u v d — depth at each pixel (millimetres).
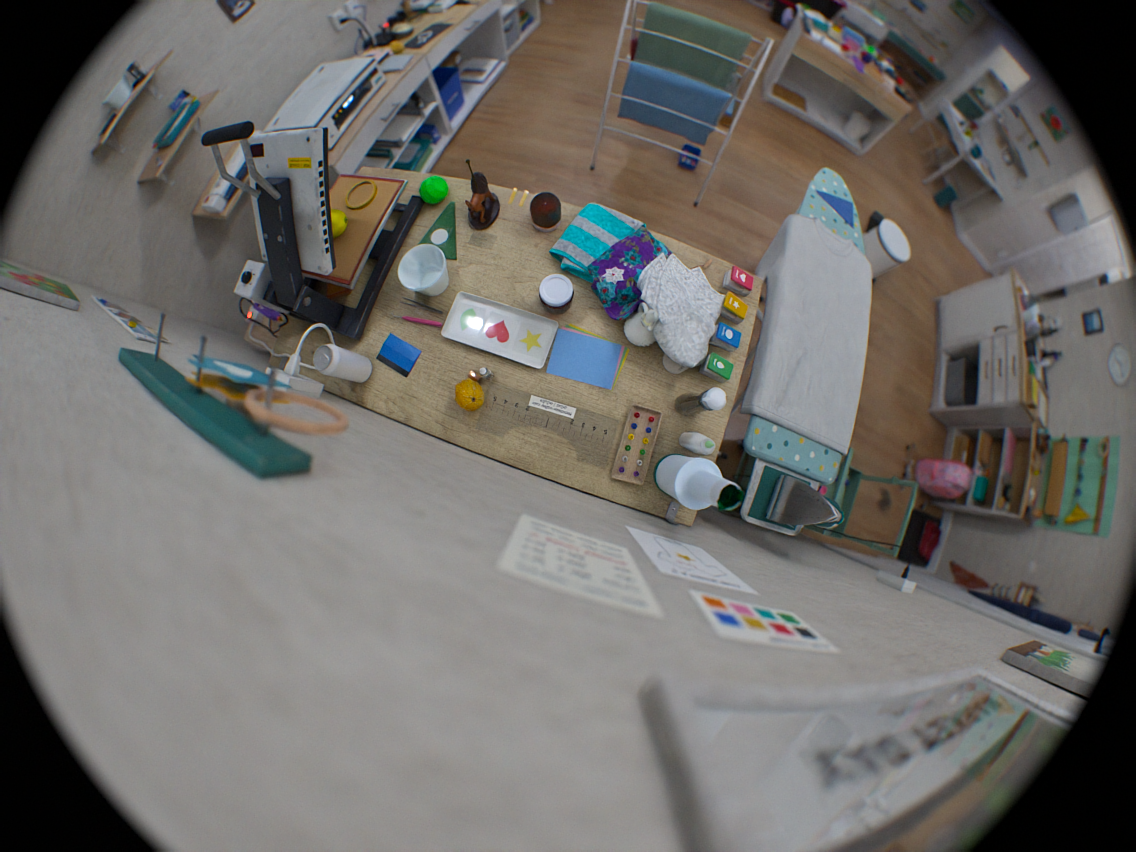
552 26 1835
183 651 60
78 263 333
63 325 148
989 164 1069
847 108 1658
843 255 880
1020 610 368
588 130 1785
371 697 98
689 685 148
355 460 392
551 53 1818
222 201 771
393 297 835
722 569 485
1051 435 796
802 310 872
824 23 1005
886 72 1036
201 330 871
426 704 107
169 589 78
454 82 1478
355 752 69
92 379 145
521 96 1798
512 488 595
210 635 76
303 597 133
